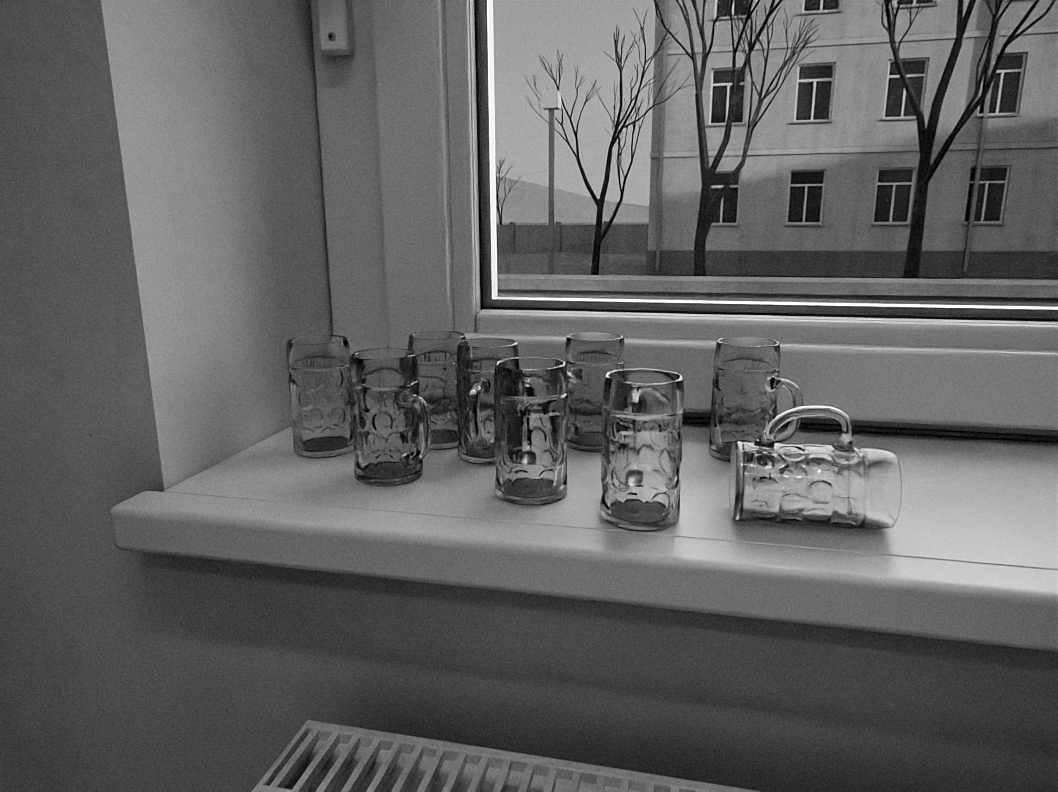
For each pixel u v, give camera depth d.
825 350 0.488
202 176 0.432
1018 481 0.416
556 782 0.345
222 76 0.446
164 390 0.410
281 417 0.527
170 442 0.416
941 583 0.303
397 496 0.398
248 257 0.480
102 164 0.375
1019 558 0.323
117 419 0.410
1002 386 0.468
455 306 0.553
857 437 0.500
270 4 0.491
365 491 0.406
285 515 0.374
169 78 0.402
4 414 0.426
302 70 0.533
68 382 0.411
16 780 0.495
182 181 0.416
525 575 0.341
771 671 0.356
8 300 0.408
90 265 0.391
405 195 0.527
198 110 0.426
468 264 0.544
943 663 0.337
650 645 0.367
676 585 0.326
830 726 0.356
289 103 0.519
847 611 0.311
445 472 0.436
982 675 0.334
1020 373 0.464
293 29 0.519
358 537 0.357
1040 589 0.297
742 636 0.355
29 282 0.402
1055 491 0.401
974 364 0.469
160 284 0.403
